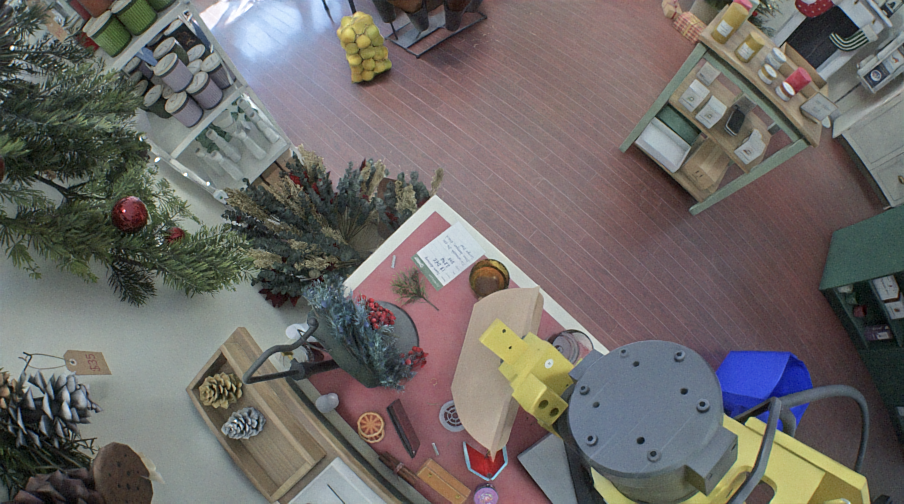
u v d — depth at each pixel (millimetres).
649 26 1848
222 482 283
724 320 1344
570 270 1410
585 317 1360
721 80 1737
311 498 329
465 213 1476
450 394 598
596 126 1599
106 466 118
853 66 1270
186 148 1232
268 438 344
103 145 337
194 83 678
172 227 401
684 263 1415
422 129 1590
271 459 337
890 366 1012
